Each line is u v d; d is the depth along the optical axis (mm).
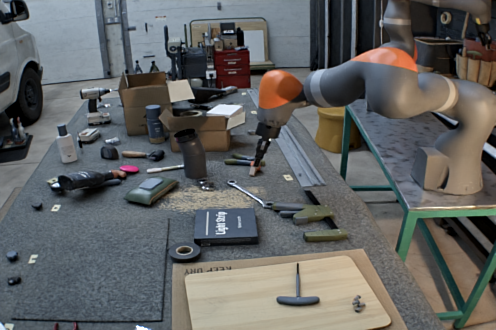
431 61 2534
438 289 2008
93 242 1257
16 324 924
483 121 1262
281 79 1327
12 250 1219
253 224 1286
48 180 1666
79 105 5261
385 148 1802
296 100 1369
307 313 953
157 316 969
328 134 3585
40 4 5799
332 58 4305
